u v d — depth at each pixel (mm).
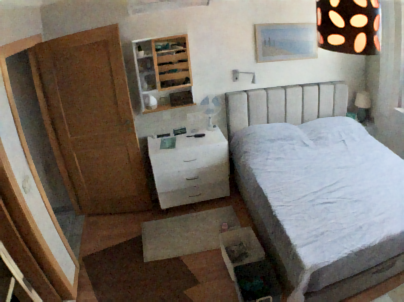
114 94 2770
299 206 2249
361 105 3580
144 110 3136
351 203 2190
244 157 2991
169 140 3201
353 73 3600
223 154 3156
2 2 1554
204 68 3189
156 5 2627
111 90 2749
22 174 1890
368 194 2249
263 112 3424
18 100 2761
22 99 2770
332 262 1712
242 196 3393
